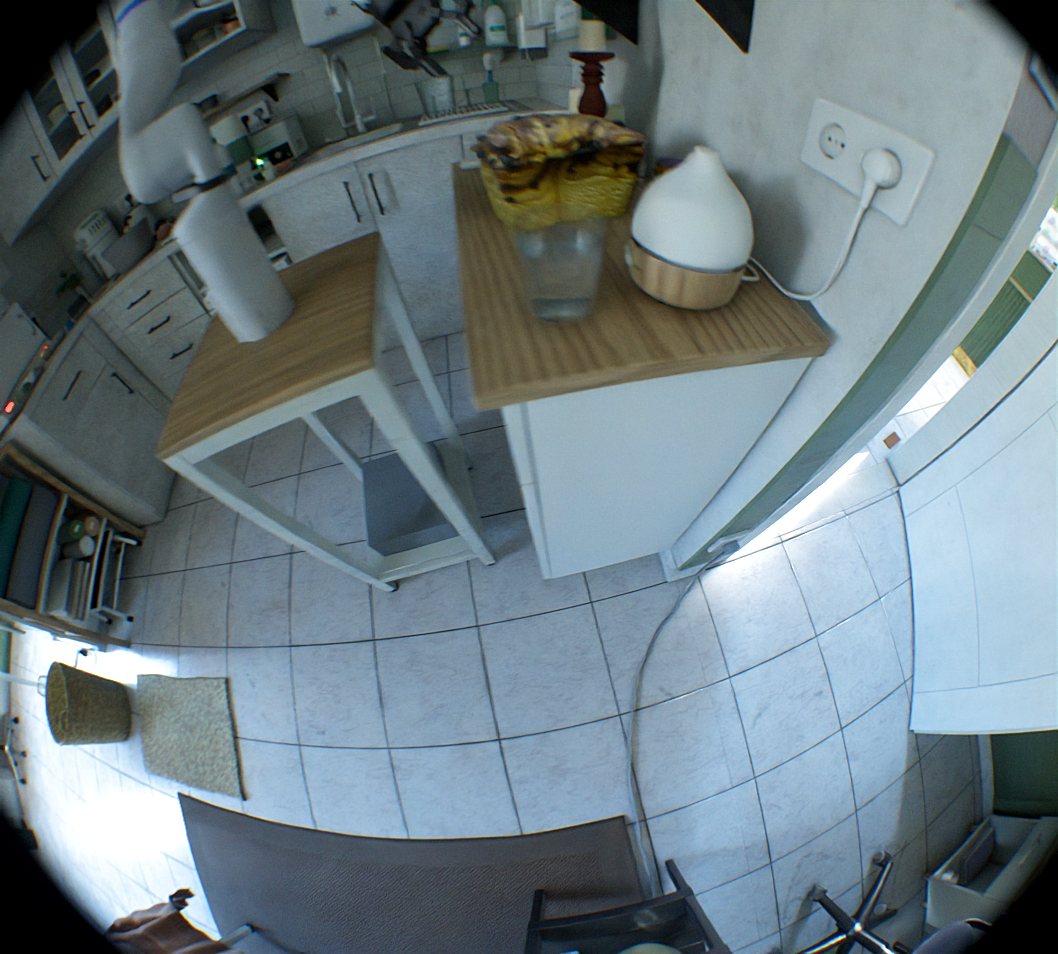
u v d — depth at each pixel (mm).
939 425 849
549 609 992
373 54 753
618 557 884
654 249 273
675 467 496
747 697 817
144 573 1046
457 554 946
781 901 440
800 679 817
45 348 559
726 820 639
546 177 354
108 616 919
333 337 374
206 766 676
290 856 559
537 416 334
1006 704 319
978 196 97
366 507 898
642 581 1015
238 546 1114
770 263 379
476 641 954
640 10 321
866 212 212
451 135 800
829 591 934
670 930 369
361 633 967
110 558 1038
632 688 868
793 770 680
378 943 419
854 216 228
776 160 289
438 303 1360
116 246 606
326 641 951
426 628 975
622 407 349
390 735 816
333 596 1024
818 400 369
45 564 526
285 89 739
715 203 226
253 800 651
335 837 626
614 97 567
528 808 712
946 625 661
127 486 943
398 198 951
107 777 496
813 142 220
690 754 758
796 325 308
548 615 984
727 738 766
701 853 594
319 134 975
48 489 596
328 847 603
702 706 822
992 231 113
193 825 528
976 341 1252
